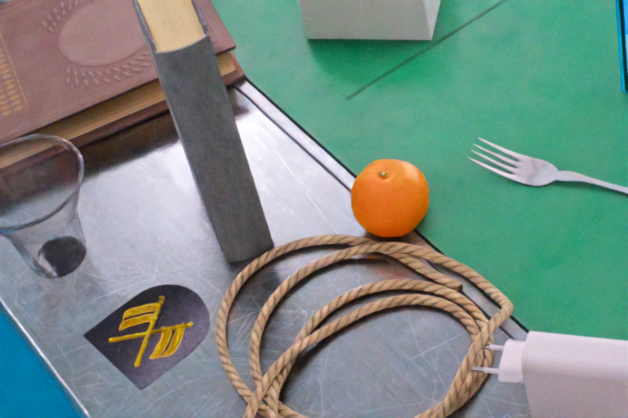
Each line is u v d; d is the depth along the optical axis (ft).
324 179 4.110
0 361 7.219
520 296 3.725
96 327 3.908
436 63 4.320
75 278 4.034
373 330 3.746
